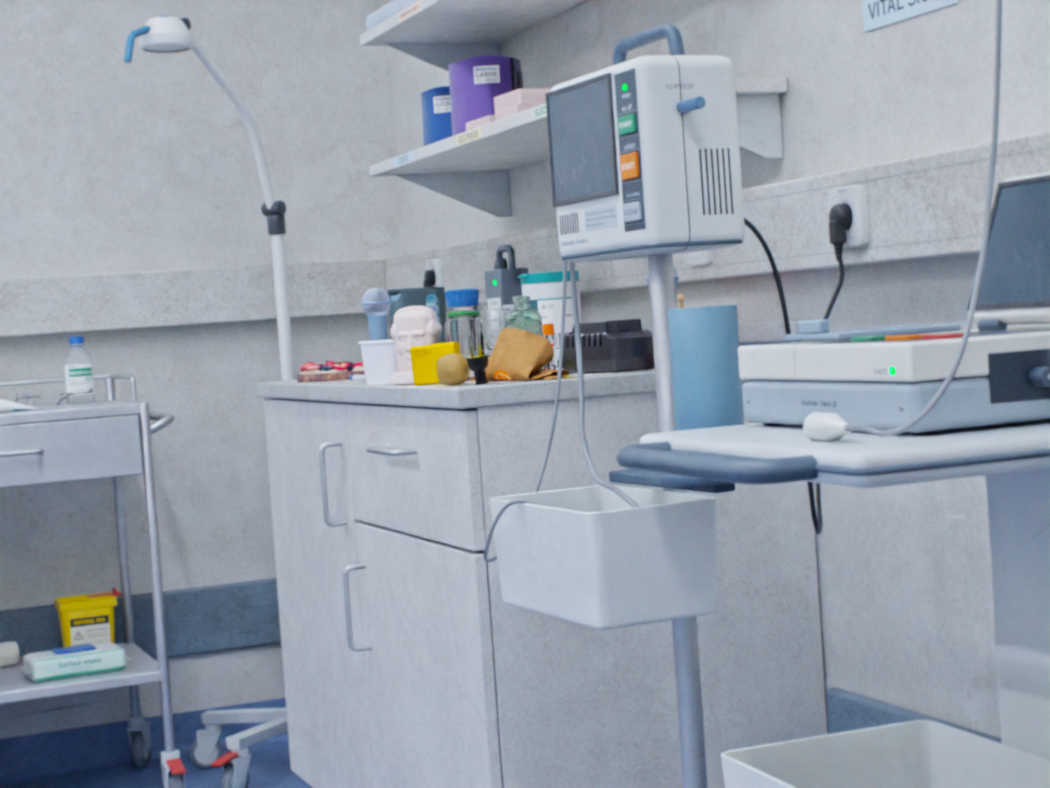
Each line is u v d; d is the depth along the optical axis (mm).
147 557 4333
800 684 2764
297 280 4400
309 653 3480
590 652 2632
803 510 2763
